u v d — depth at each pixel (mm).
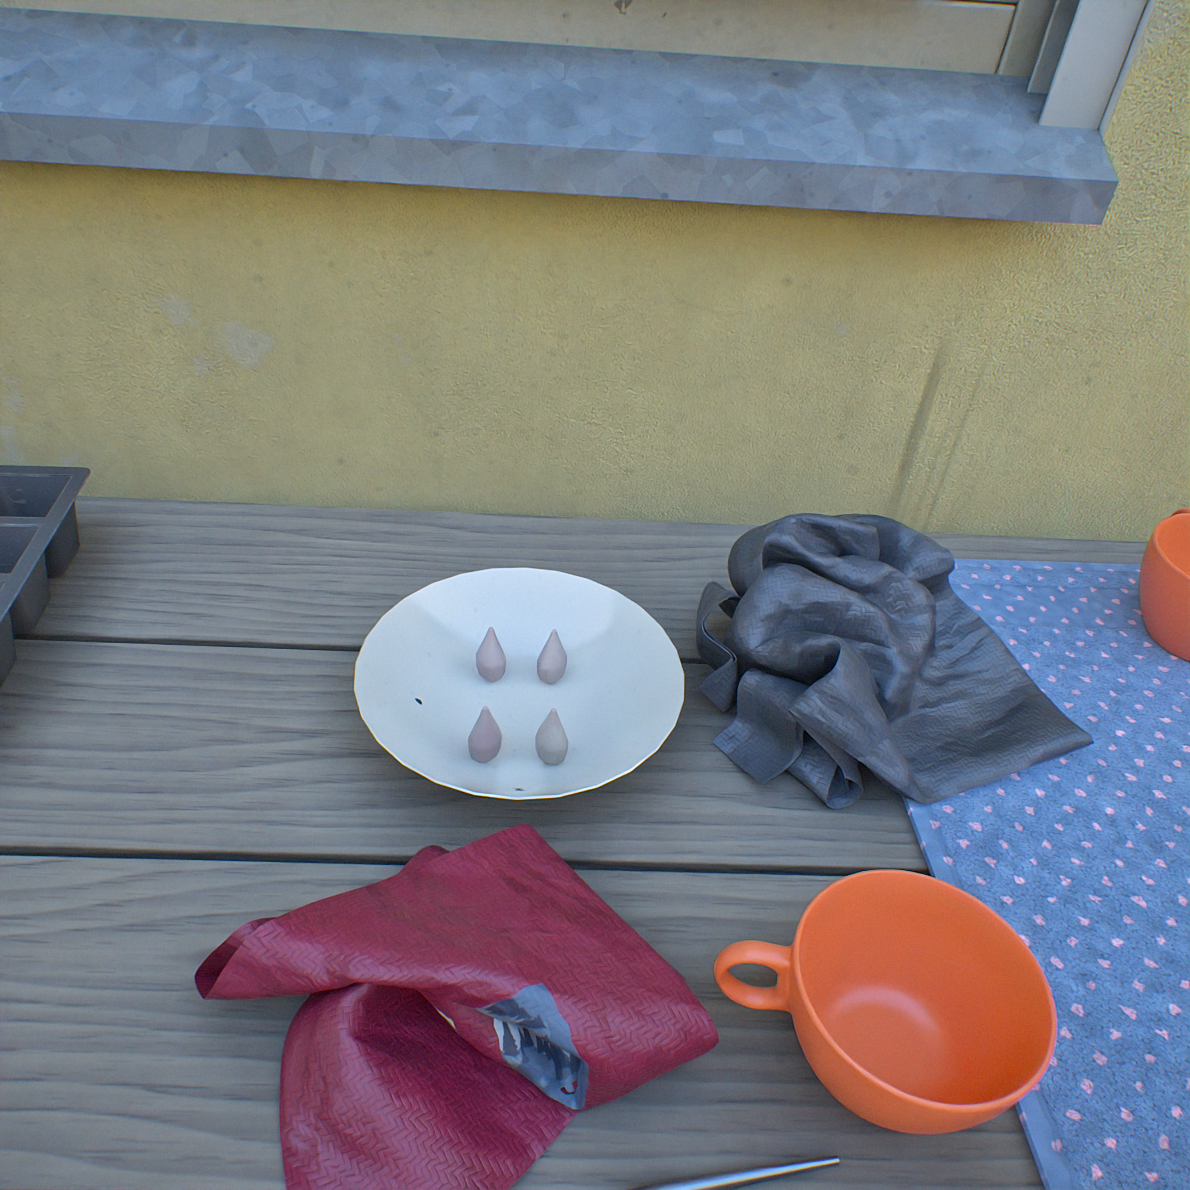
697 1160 365
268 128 514
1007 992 378
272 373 643
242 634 568
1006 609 625
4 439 672
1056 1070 396
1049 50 559
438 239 588
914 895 398
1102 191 542
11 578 517
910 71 576
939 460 695
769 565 541
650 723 497
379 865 455
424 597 547
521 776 495
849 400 663
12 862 443
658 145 528
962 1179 366
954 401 665
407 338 629
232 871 447
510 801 488
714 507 718
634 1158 364
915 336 633
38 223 578
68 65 529
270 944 362
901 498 716
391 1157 343
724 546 666
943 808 497
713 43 567
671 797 496
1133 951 441
